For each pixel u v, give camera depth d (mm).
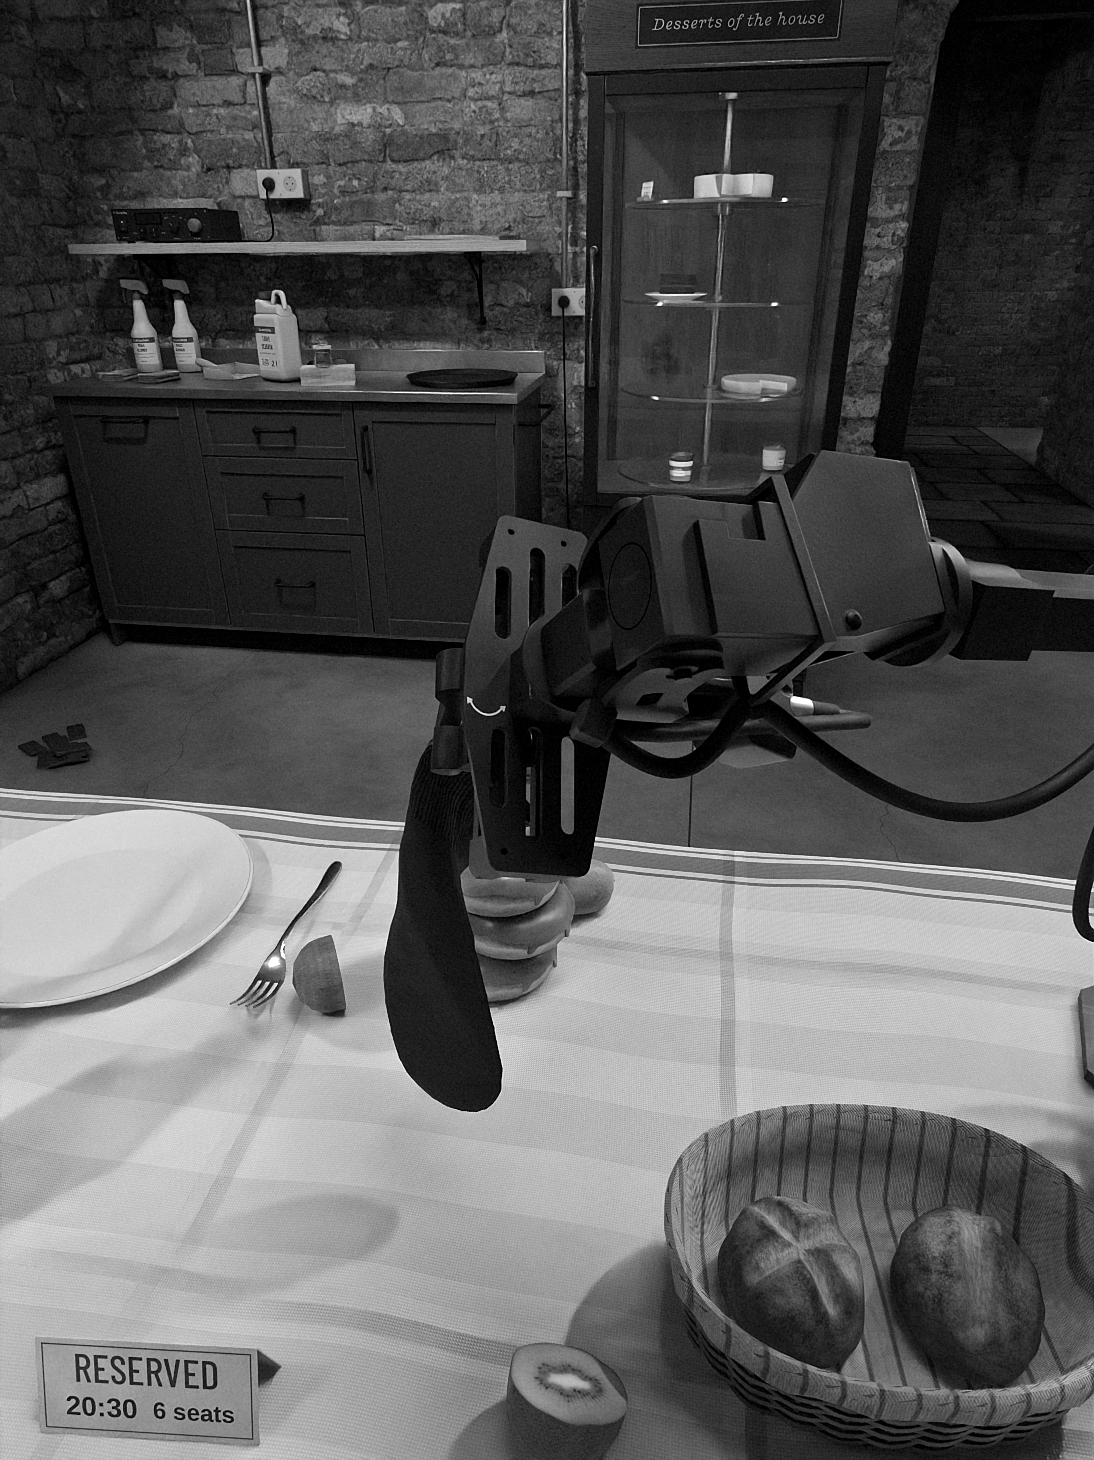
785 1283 464
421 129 2926
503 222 3006
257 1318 503
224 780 2490
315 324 3231
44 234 3080
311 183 3035
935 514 4930
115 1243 542
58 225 3147
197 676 3104
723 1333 430
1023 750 2609
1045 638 331
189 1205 564
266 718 2820
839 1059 662
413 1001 537
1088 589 350
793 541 282
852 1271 475
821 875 848
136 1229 550
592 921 799
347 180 3014
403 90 2874
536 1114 621
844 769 319
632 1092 637
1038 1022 692
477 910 671
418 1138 605
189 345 3164
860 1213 547
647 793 2416
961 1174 535
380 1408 464
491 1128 612
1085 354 5314
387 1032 687
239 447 2915
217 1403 448
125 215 2905
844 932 784
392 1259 532
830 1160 547
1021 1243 519
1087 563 4169
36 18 2954
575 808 367
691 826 2276
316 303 3206
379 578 3040
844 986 727
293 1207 562
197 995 723
